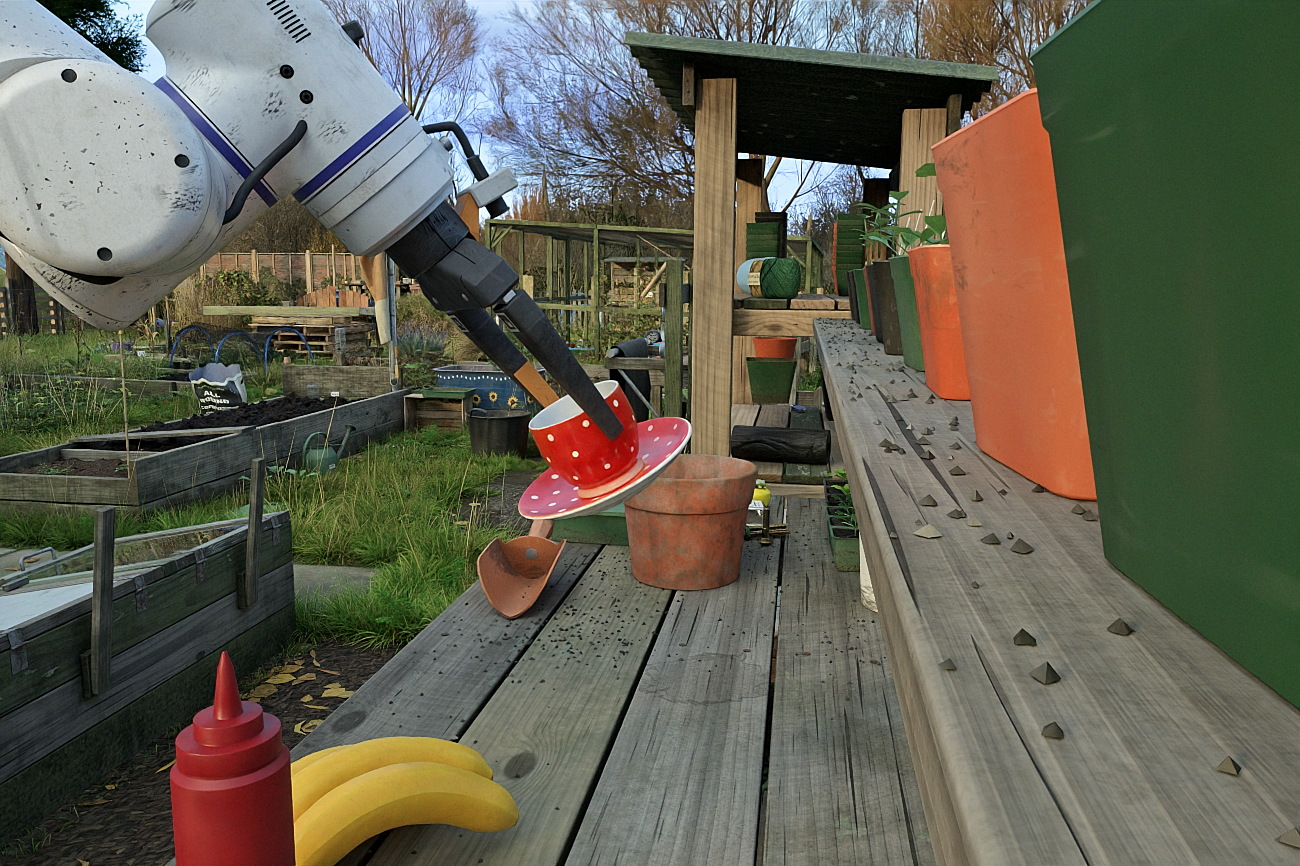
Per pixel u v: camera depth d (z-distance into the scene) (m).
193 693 2.778
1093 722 0.136
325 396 8.019
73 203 0.449
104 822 2.222
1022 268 0.279
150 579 2.580
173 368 11.508
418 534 4.272
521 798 0.743
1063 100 0.196
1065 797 0.116
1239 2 0.126
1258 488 0.140
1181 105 0.148
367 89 0.636
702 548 1.230
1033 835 0.108
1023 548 0.221
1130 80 0.163
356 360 9.493
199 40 0.594
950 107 1.704
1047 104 0.206
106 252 0.458
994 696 0.145
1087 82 0.182
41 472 5.059
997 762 0.125
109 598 2.336
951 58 34.272
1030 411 0.290
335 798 0.579
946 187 0.344
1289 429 0.130
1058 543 0.231
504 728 0.859
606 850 0.675
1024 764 0.124
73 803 2.302
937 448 0.363
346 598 3.520
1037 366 0.278
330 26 0.629
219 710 0.474
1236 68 0.131
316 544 4.368
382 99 0.643
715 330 1.843
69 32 0.473
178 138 0.460
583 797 0.747
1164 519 0.176
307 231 34.565
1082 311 0.204
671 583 1.245
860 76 1.733
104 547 2.291
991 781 0.120
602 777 0.774
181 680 2.721
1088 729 0.134
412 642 1.061
